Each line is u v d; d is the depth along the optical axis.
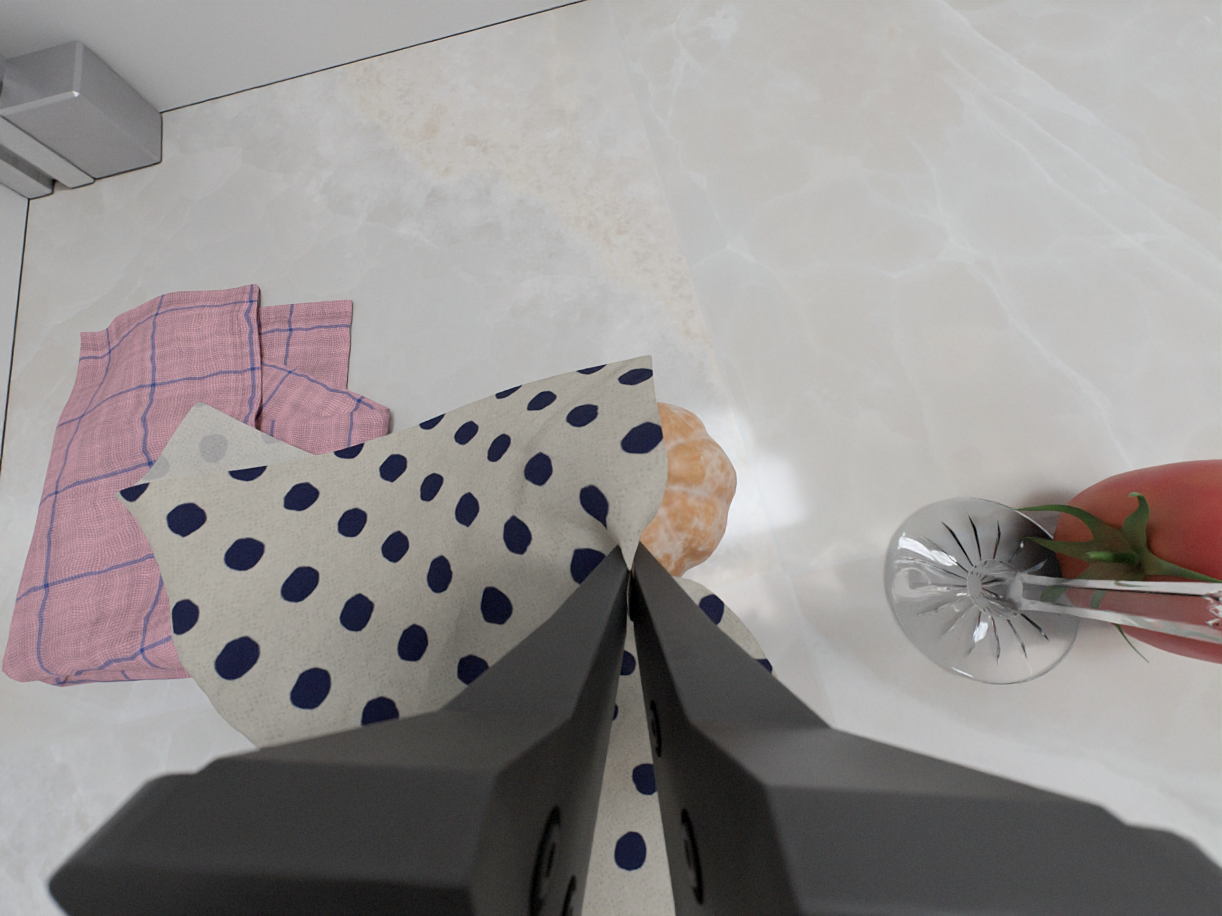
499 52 0.225
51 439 0.195
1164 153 0.183
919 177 0.189
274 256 0.208
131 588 0.156
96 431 0.170
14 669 0.147
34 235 0.222
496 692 0.051
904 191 0.188
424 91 0.223
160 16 0.199
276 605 0.138
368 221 0.208
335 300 0.197
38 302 0.213
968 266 0.179
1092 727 0.140
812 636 0.153
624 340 0.183
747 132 0.202
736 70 0.210
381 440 0.169
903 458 0.164
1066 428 0.161
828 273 0.183
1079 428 0.161
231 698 0.126
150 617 0.148
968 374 0.169
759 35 0.214
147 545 0.161
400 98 0.223
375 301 0.198
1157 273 0.172
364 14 0.214
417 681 0.134
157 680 0.168
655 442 0.099
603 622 0.066
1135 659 0.144
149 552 0.161
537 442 0.124
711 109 0.206
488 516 0.128
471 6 0.220
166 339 0.184
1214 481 0.108
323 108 0.226
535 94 0.217
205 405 0.171
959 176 0.188
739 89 0.208
